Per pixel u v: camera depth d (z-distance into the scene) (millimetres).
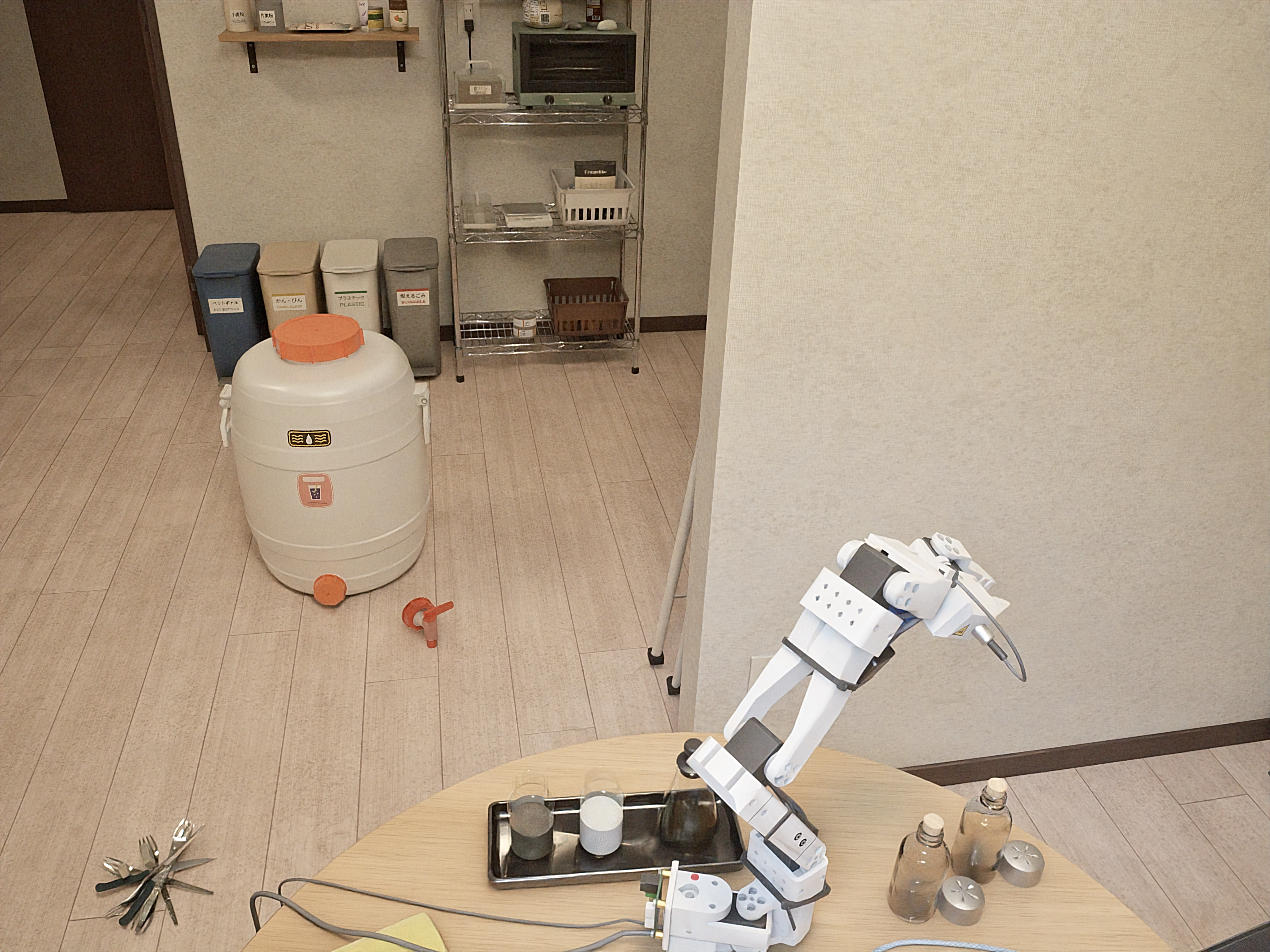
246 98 3099
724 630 1611
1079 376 1492
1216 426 1589
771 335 1365
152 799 1802
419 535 2381
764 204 1272
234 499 2669
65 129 4608
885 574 630
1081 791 1891
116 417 3040
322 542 2196
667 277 3647
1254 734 1997
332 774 1871
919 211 1314
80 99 4558
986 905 833
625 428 3082
